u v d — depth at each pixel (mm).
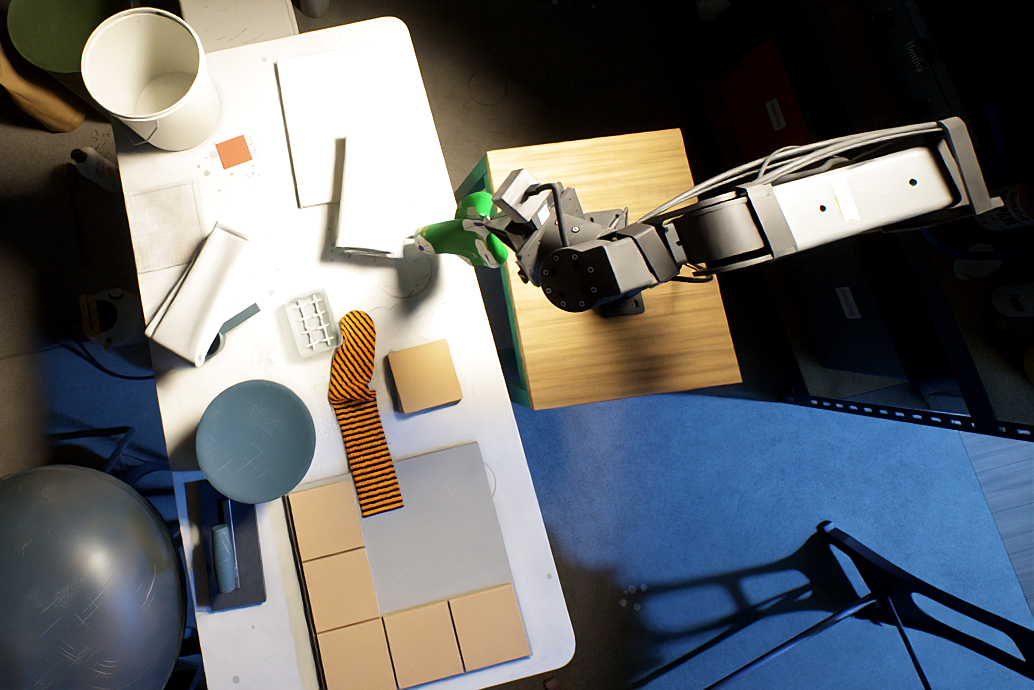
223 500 804
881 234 1272
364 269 881
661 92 1735
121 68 849
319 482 814
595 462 1542
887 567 1364
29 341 1582
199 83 758
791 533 1515
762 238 393
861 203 411
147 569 777
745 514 1522
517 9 1779
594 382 818
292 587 800
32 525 740
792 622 1477
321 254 885
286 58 942
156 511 855
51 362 1573
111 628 711
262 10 1386
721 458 1547
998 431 1055
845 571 1500
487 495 813
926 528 1521
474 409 846
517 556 810
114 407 1553
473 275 881
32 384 1562
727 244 394
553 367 821
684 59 1651
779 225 394
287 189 902
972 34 1081
